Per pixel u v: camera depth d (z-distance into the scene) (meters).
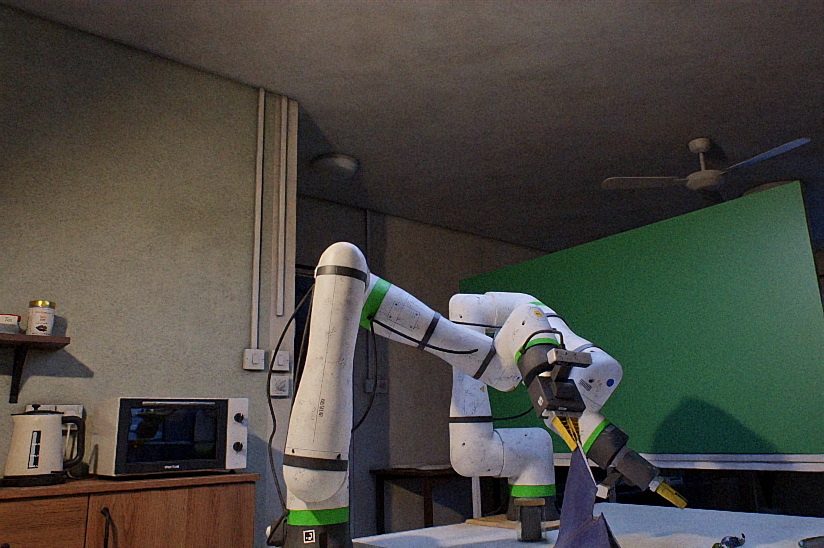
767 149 3.943
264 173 3.010
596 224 5.294
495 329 1.901
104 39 2.660
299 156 3.842
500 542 1.525
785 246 2.417
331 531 1.357
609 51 2.866
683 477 6.437
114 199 2.554
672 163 4.110
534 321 1.419
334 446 1.231
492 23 2.645
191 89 2.862
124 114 2.649
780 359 2.381
